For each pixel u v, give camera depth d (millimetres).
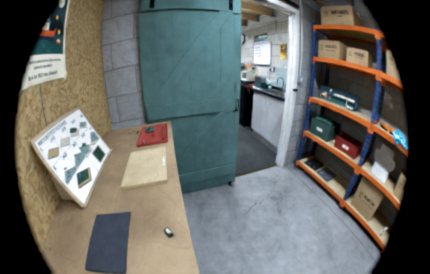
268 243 1171
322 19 1158
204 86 1355
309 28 1448
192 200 1681
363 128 1254
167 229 385
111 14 853
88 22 623
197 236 1280
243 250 1140
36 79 255
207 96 1402
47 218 280
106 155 712
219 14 1106
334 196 1424
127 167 628
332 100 1468
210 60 1276
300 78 1653
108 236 329
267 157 2441
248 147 2750
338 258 829
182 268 297
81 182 449
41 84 299
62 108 490
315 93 1891
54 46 334
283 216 1415
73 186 396
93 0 587
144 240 354
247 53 3772
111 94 1139
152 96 1242
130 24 961
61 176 354
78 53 590
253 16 2876
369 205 916
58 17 279
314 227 1217
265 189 1799
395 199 529
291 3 1218
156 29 1027
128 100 1217
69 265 205
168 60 1167
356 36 942
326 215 1306
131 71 1130
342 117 1583
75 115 569
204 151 1621
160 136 947
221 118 1515
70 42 474
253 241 1210
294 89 1660
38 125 303
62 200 406
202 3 1025
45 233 235
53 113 414
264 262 1017
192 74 1279
